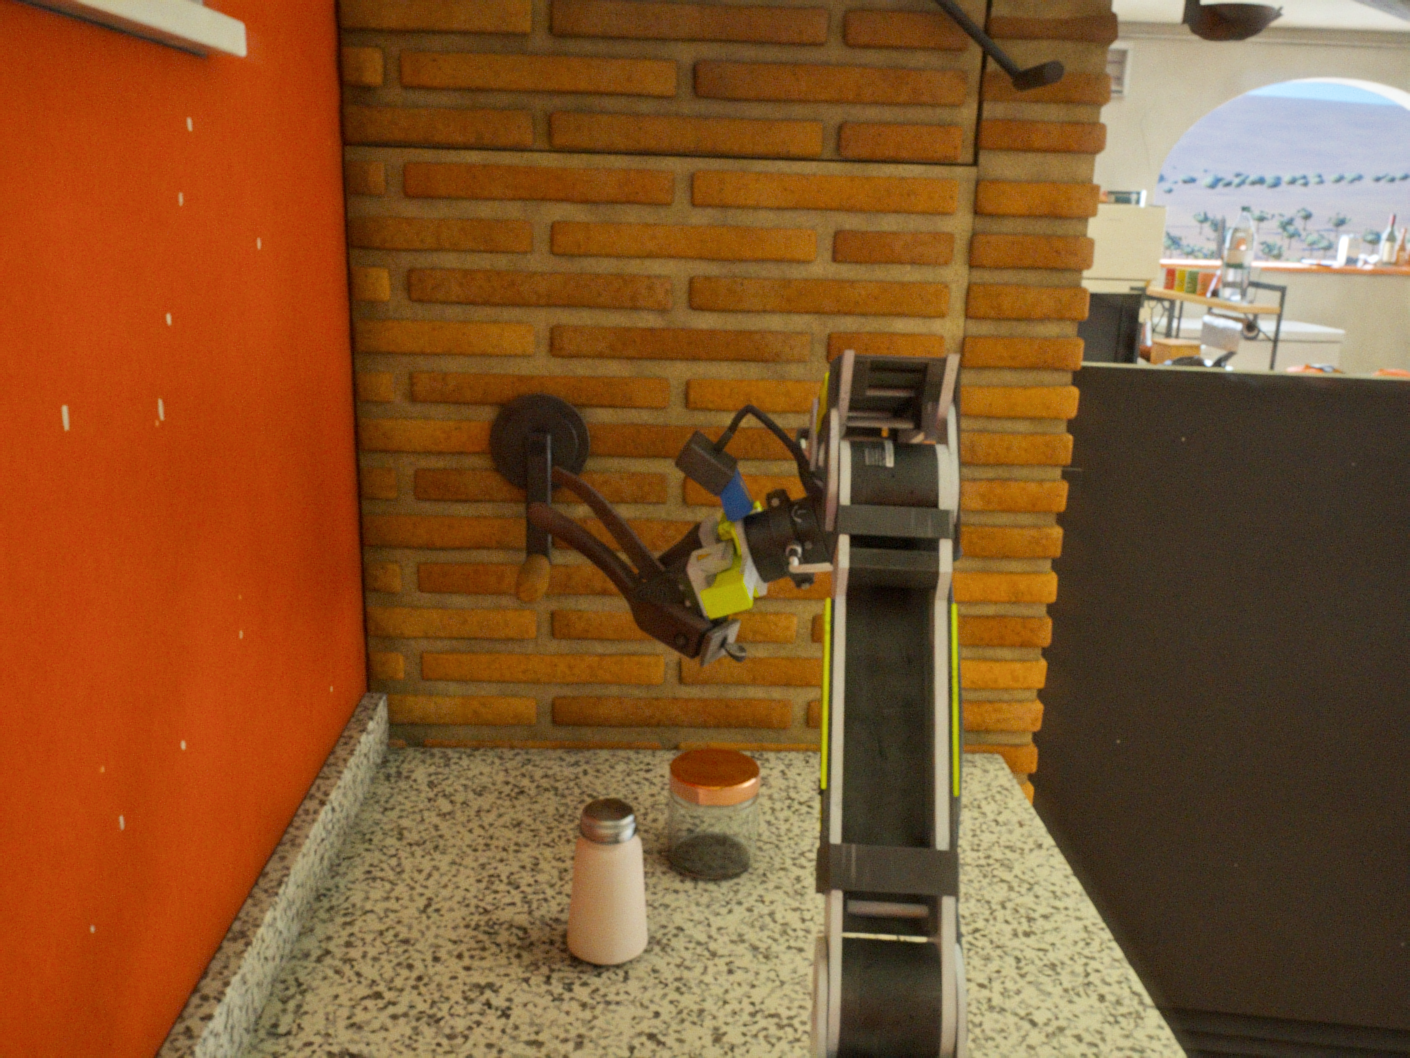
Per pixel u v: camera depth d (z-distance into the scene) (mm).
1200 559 1272
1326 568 1259
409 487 1113
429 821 1037
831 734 619
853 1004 561
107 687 603
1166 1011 1431
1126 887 1380
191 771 717
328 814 951
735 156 1050
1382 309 7005
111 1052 615
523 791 1093
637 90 1025
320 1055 755
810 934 894
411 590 1140
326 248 993
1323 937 1367
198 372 717
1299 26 6529
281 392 879
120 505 614
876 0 1020
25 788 525
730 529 940
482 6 1003
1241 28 1001
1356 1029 1408
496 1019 793
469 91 1027
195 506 716
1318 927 1365
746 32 1016
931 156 1049
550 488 1089
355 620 1116
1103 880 1381
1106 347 2361
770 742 1195
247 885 823
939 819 604
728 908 924
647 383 1091
